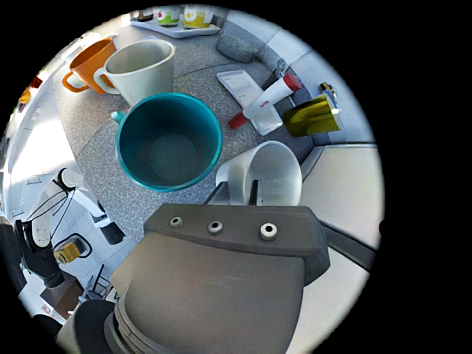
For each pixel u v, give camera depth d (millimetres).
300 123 127
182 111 90
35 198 441
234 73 129
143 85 77
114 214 174
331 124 63
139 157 117
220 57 121
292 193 105
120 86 71
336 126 55
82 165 149
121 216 176
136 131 92
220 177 149
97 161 153
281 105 156
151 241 58
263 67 127
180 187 81
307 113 98
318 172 118
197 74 134
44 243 178
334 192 72
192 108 80
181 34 77
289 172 104
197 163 145
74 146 138
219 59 123
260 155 124
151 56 69
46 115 176
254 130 167
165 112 92
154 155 157
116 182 164
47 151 355
